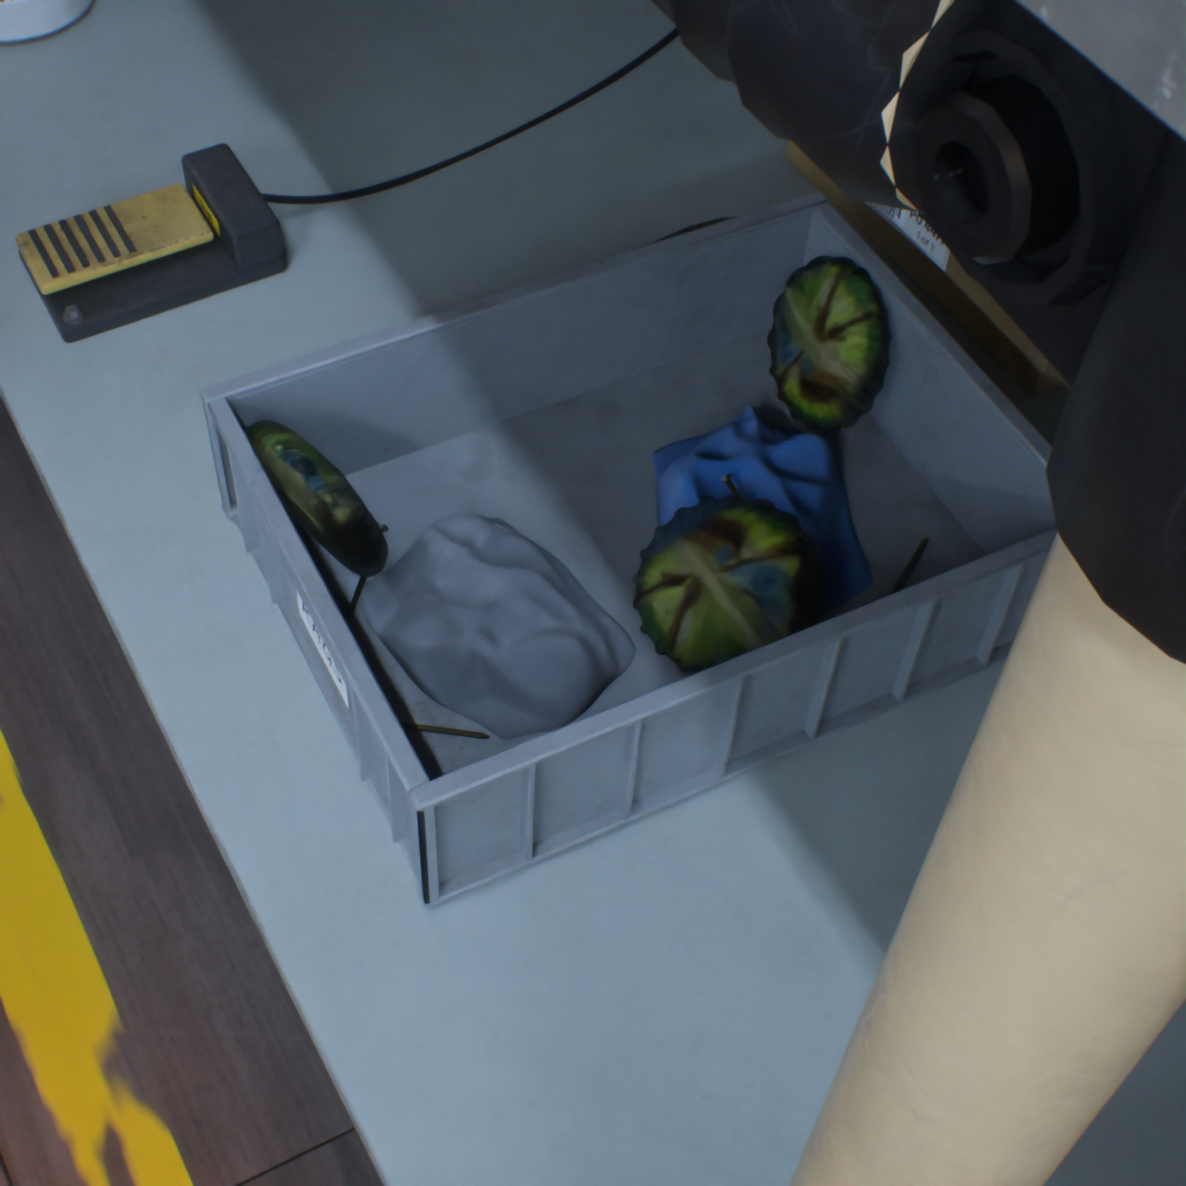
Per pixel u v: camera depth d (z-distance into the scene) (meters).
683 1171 0.691
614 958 0.748
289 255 1.024
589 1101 0.708
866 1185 0.208
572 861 0.777
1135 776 0.128
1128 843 0.134
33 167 1.071
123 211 0.995
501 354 0.890
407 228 1.040
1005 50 0.113
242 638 0.850
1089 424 0.113
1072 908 0.144
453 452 0.917
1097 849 0.136
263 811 0.790
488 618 0.814
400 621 0.828
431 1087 0.711
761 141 1.098
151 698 0.828
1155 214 0.102
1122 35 0.090
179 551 0.883
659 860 0.778
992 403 0.828
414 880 0.770
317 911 0.760
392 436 0.899
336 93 1.121
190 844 0.914
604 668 0.817
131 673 0.981
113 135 1.091
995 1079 0.171
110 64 1.138
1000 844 0.147
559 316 0.889
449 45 1.156
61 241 0.978
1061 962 0.150
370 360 0.850
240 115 1.106
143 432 0.934
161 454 0.924
